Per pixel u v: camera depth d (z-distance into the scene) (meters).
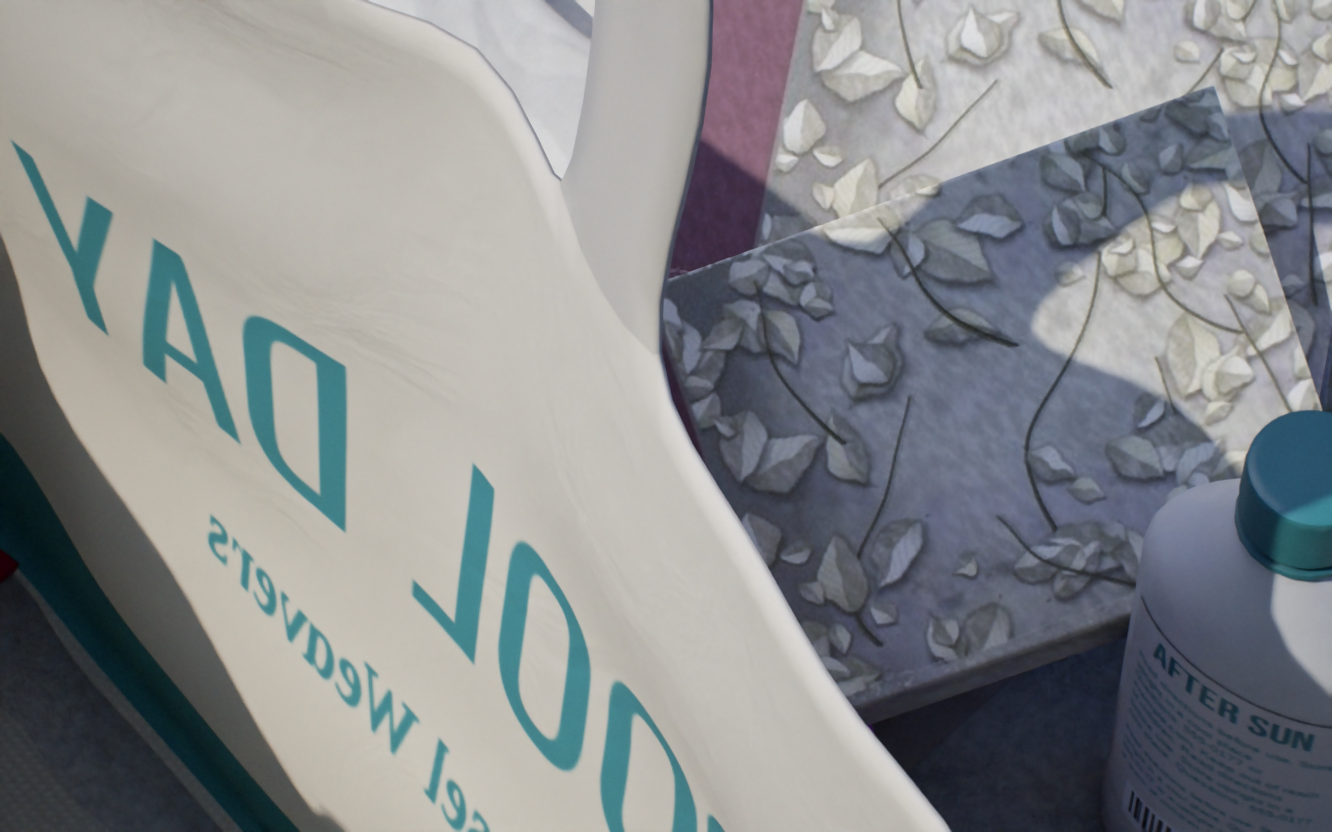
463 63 0.583
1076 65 0.824
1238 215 0.784
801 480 0.800
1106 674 0.868
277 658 0.747
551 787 0.680
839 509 0.799
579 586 0.623
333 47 0.601
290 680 0.746
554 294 0.575
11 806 0.851
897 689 0.798
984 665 0.796
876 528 0.798
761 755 0.543
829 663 0.799
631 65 0.519
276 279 0.658
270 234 0.648
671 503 0.548
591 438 0.577
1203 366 0.788
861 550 0.798
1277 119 0.816
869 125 0.828
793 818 0.540
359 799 0.740
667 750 0.622
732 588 0.530
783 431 0.800
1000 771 0.854
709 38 0.491
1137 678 0.774
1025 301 0.791
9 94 0.679
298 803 0.766
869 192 0.825
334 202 0.631
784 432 0.800
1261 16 0.819
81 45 0.650
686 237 0.828
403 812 0.728
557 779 0.676
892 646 0.798
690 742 0.586
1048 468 0.793
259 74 0.621
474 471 0.656
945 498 0.796
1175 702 0.760
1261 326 0.786
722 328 0.799
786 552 0.800
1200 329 0.788
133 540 0.778
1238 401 0.787
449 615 0.690
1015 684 0.867
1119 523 0.791
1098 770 0.853
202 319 0.694
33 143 0.688
